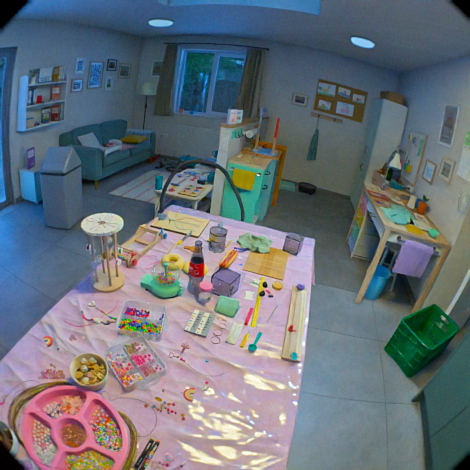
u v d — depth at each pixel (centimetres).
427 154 265.8
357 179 457.9
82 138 363.2
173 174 207.9
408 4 122.9
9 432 36.0
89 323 81.2
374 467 100.7
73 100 348.1
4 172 266.8
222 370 76.6
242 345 85.6
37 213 284.1
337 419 133.3
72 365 60.9
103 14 254.0
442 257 196.8
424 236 195.6
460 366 106.1
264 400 69.0
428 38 169.4
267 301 107.6
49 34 236.2
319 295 239.7
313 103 444.3
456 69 182.3
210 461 50.4
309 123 461.5
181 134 511.2
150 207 342.5
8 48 186.6
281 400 69.4
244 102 466.0
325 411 138.6
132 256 110.6
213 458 51.3
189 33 415.1
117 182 404.3
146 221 309.4
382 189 301.1
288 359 82.5
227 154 277.4
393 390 151.4
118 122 452.0
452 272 196.6
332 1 174.5
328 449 114.9
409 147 316.4
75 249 239.1
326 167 487.1
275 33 350.2
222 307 97.7
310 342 189.5
